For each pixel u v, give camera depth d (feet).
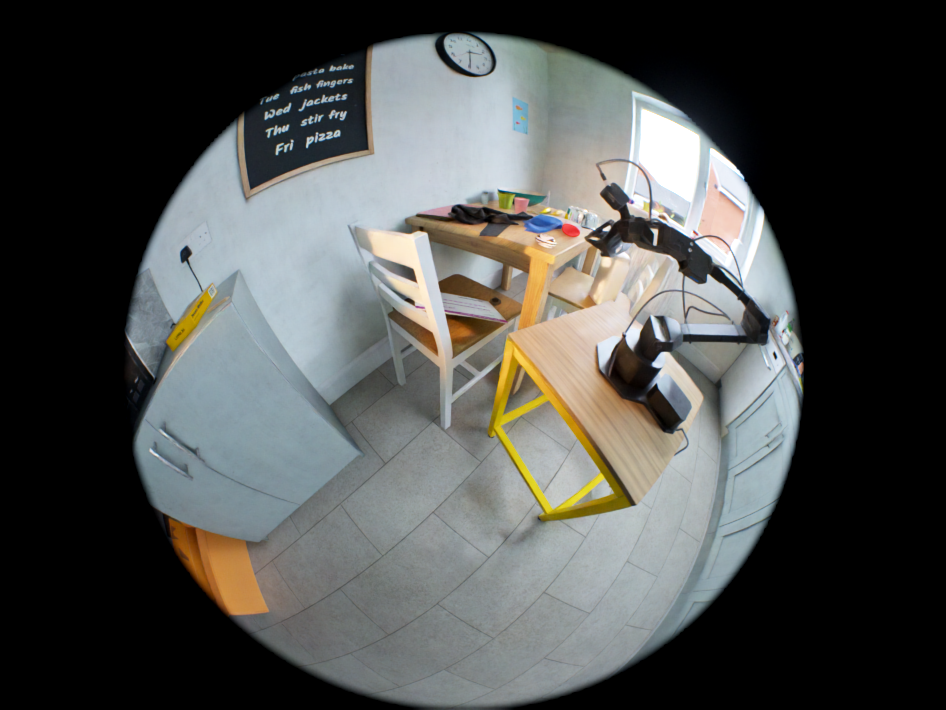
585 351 1.618
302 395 1.753
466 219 2.312
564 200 4.492
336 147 1.290
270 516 1.761
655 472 0.977
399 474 2.905
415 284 1.715
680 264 0.769
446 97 1.445
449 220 2.376
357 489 2.718
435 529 2.434
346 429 3.309
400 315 2.702
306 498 2.268
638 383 1.331
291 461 1.827
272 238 1.535
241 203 0.938
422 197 2.711
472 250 2.482
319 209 1.774
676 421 1.051
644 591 1.305
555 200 4.664
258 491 1.514
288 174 1.128
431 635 1.361
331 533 2.240
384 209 2.431
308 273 2.188
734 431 2.076
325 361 3.136
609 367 1.402
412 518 2.518
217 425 0.962
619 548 1.983
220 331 0.808
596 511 1.269
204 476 0.846
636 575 1.579
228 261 1.208
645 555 1.764
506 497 2.705
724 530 0.946
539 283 2.101
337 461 2.488
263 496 1.593
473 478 2.888
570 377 1.462
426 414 3.516
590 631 1.105
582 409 1.303
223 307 0.796
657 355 1.150
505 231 2.118
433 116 1.677
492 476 2.901
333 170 1.533
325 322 2.796
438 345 2.121
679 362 4.210
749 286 1.596
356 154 1.520
